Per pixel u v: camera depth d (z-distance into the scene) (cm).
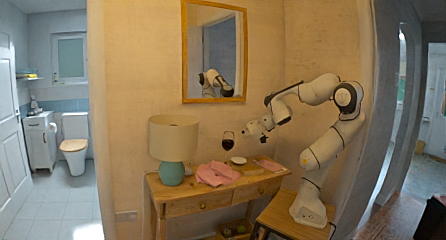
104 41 98.0
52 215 178.5
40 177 253.3
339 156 77.6
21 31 242.3
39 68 277.8
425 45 75.3
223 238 114.5
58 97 291.3
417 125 98.2
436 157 127.1
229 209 136.8
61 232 156.3
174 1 98.5
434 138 140.3
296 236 63.5
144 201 122.2
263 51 113.0
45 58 276.2
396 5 55.2
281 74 118.9
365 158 69.8
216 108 115.8
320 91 62.7
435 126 138.6
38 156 259.5
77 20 271.5
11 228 152.0
